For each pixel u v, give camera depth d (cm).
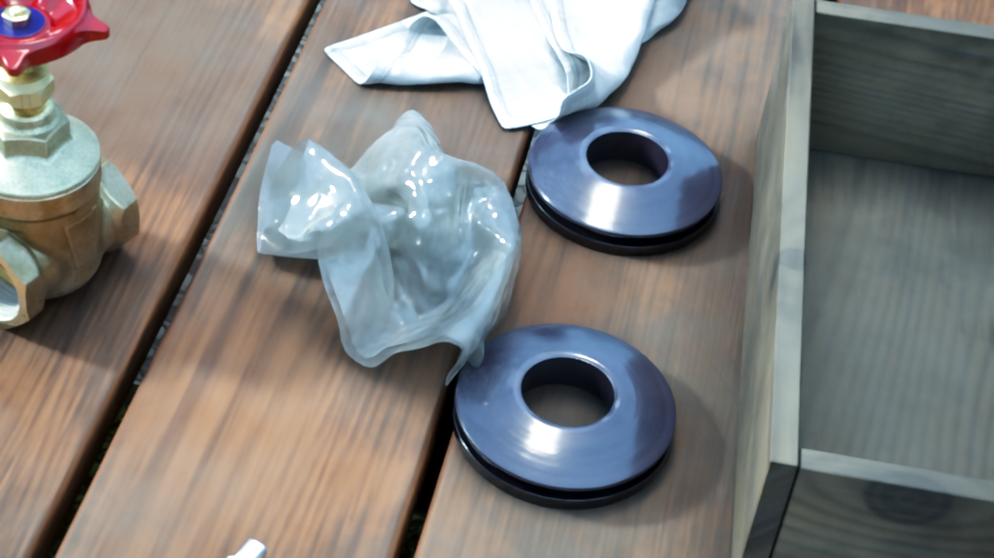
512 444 79.0
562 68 99.4
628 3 101.5
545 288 88.4
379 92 97.6
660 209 90.4
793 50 88.2
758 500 71.7
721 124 98.4
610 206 90.1
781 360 73.7
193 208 89.9
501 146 95.5
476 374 81.7
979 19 107.0
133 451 79.2
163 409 81.0
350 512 78.0
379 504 78.4
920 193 94.8
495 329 86.2
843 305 88.5
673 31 103.7
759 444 73.9
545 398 83.4
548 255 90.0
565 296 88.2
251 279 87.1
